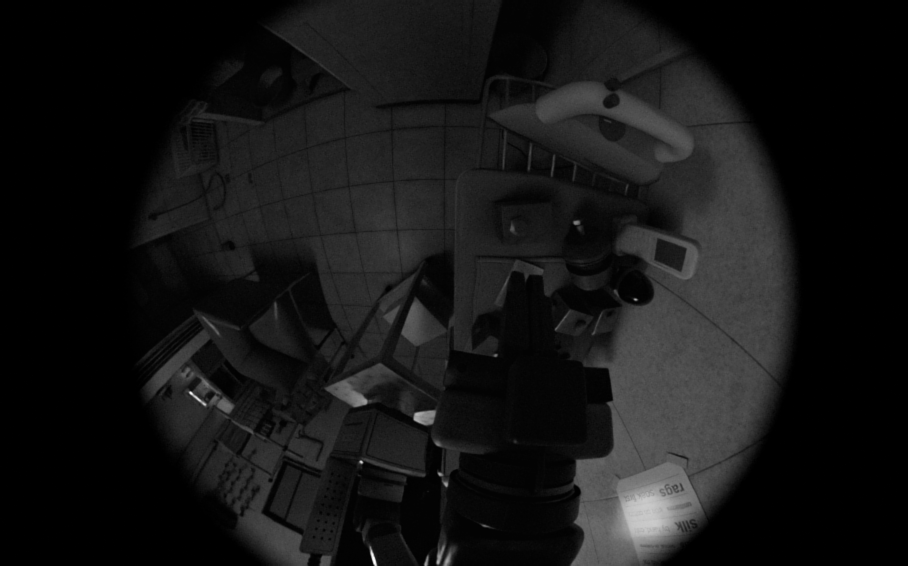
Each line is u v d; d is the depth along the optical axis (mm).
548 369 67
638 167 168
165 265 828
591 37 212
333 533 220
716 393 115
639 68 147
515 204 203
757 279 77
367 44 244
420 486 3068
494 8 158
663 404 203
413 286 843
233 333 791
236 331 814
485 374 87
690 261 143
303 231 1044
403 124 763
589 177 436
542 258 296
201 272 1145
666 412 192
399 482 375
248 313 663
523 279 142
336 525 244
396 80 458
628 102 86
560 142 186
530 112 157
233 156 660
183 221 590
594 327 301
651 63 118
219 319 563
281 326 923
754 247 78
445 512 62
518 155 858
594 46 223
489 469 57
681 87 100
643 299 216
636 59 146
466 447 65
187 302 1128
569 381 63
